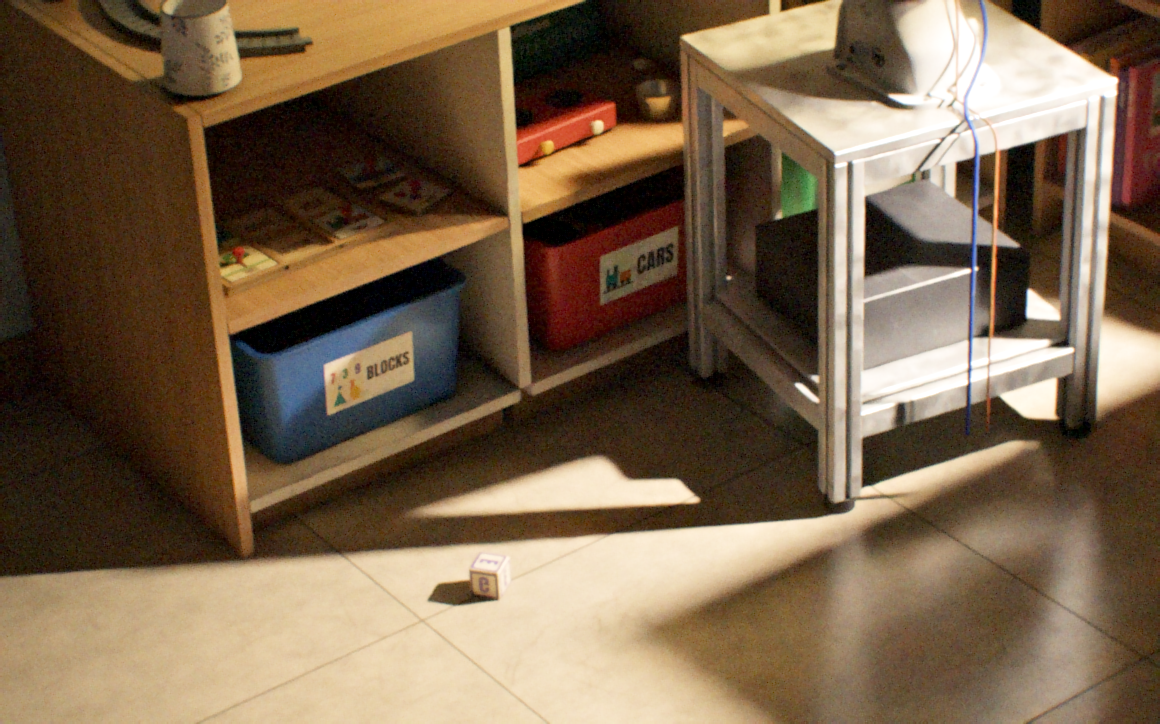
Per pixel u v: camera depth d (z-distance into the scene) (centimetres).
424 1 336.5
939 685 312.7
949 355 346.6
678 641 322.1
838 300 327.7
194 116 310.8
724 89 340.7
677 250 369.9
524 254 360.5
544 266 357.7
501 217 345.0
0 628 330.1
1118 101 382.6
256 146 365.7
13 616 332.1
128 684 319.4
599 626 325.3
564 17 380.1
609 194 393.2
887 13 328.9
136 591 335.6
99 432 366.9
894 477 350.3
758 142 370.6
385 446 347.5
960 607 325.5
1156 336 378.0
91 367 361.2
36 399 376.2
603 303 365.7
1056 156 398.8
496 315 356.5
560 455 358.2
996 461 352.5
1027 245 402.2
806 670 316.2
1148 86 380.3
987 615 323.9
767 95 332.0
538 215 348.1
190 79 313.0
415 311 345.4
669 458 356.5
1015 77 333.5
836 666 316.6
